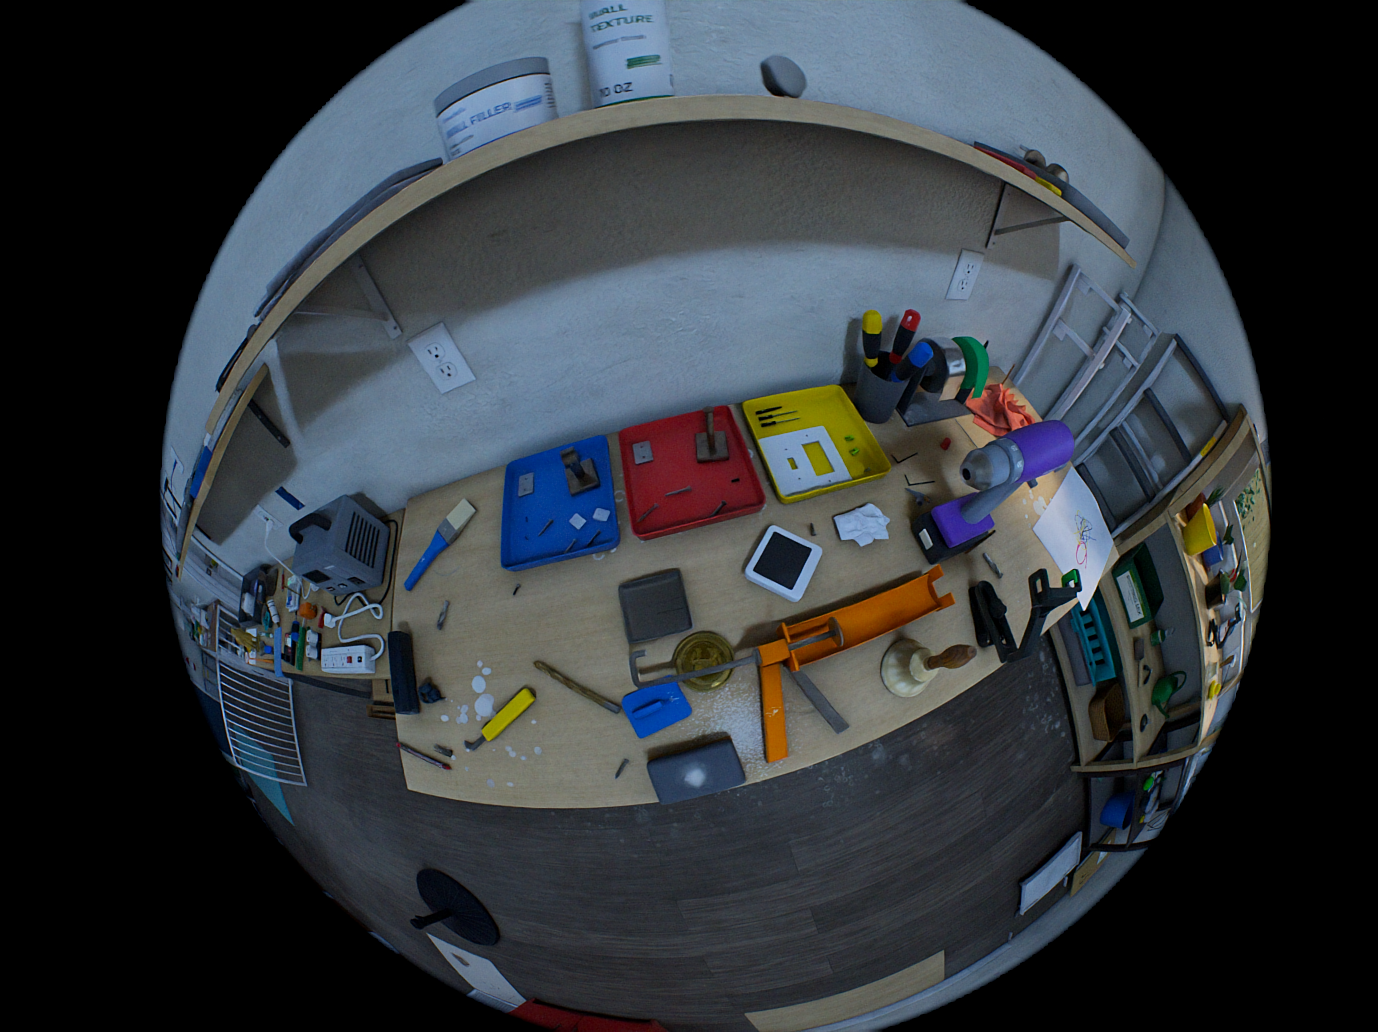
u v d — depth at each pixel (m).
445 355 0.384
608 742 0.379
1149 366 0.526
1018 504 0.518
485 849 0.724
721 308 0.475
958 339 0.520
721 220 0.357
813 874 0.726
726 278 0.434
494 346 0.413
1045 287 0.491
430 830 0.709
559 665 0.432
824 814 0.859
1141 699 0.453
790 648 0.402
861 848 0.762
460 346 0.389
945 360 0.485
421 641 0.439
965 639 0.415
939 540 0.454
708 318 0.485
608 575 0.498
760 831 0.844
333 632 0.444
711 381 0.595
